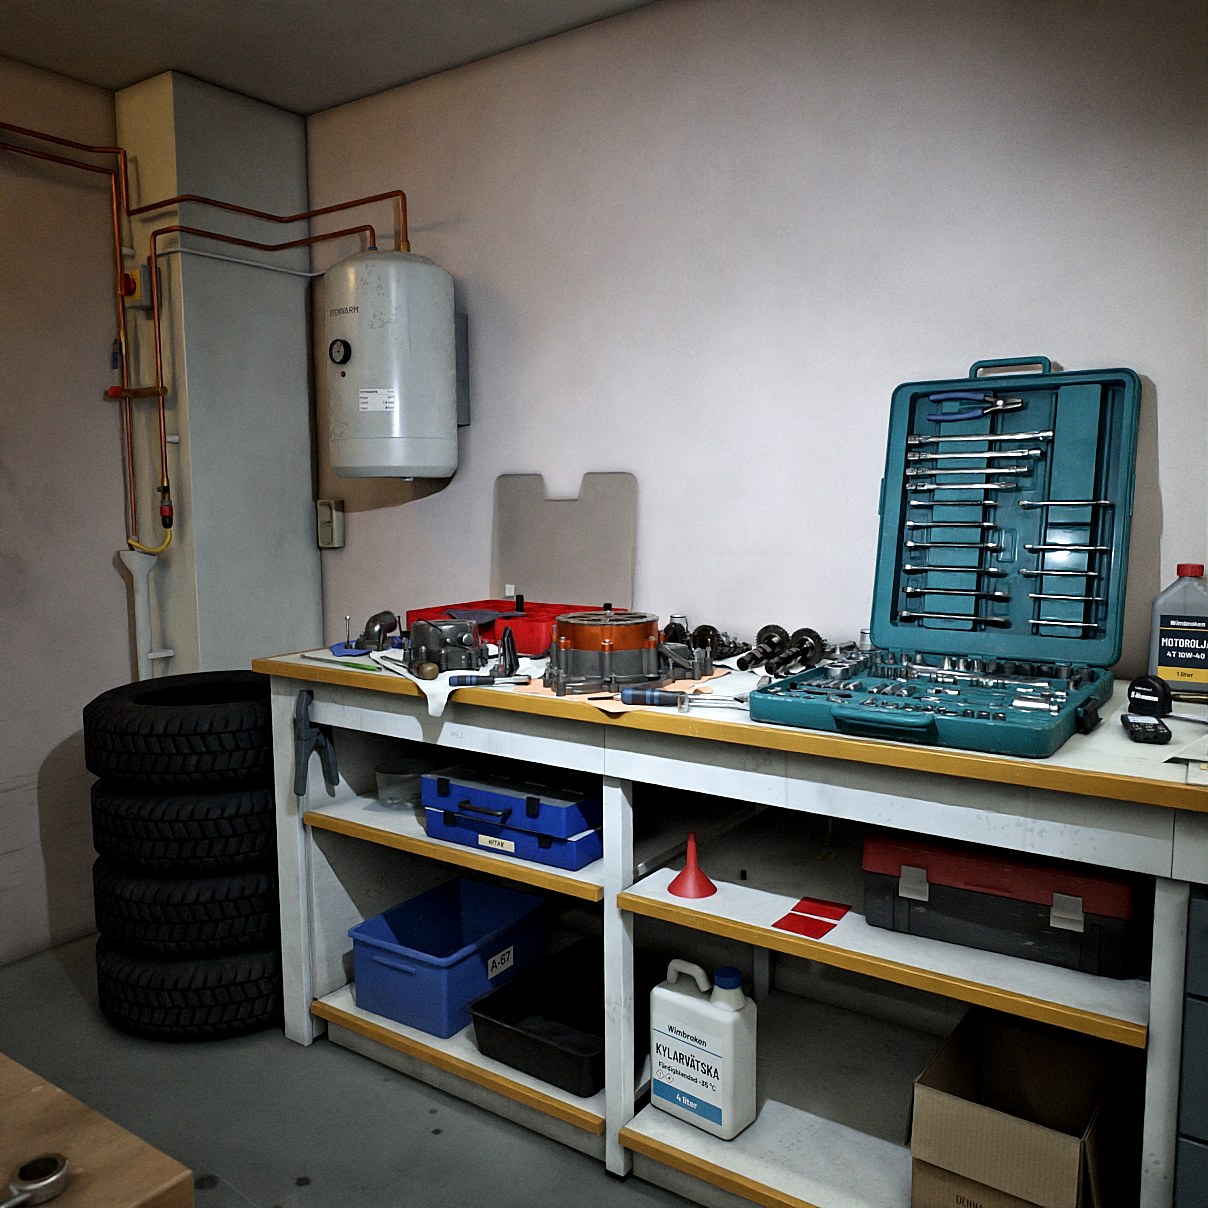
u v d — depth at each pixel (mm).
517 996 2263
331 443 2711
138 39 2605
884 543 2098
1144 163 1890
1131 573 1963
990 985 1490
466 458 2899
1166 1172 1376
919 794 1501
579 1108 1956
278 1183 1917
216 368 2947
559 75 2606
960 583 2010
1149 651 1874
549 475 2737
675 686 1923
